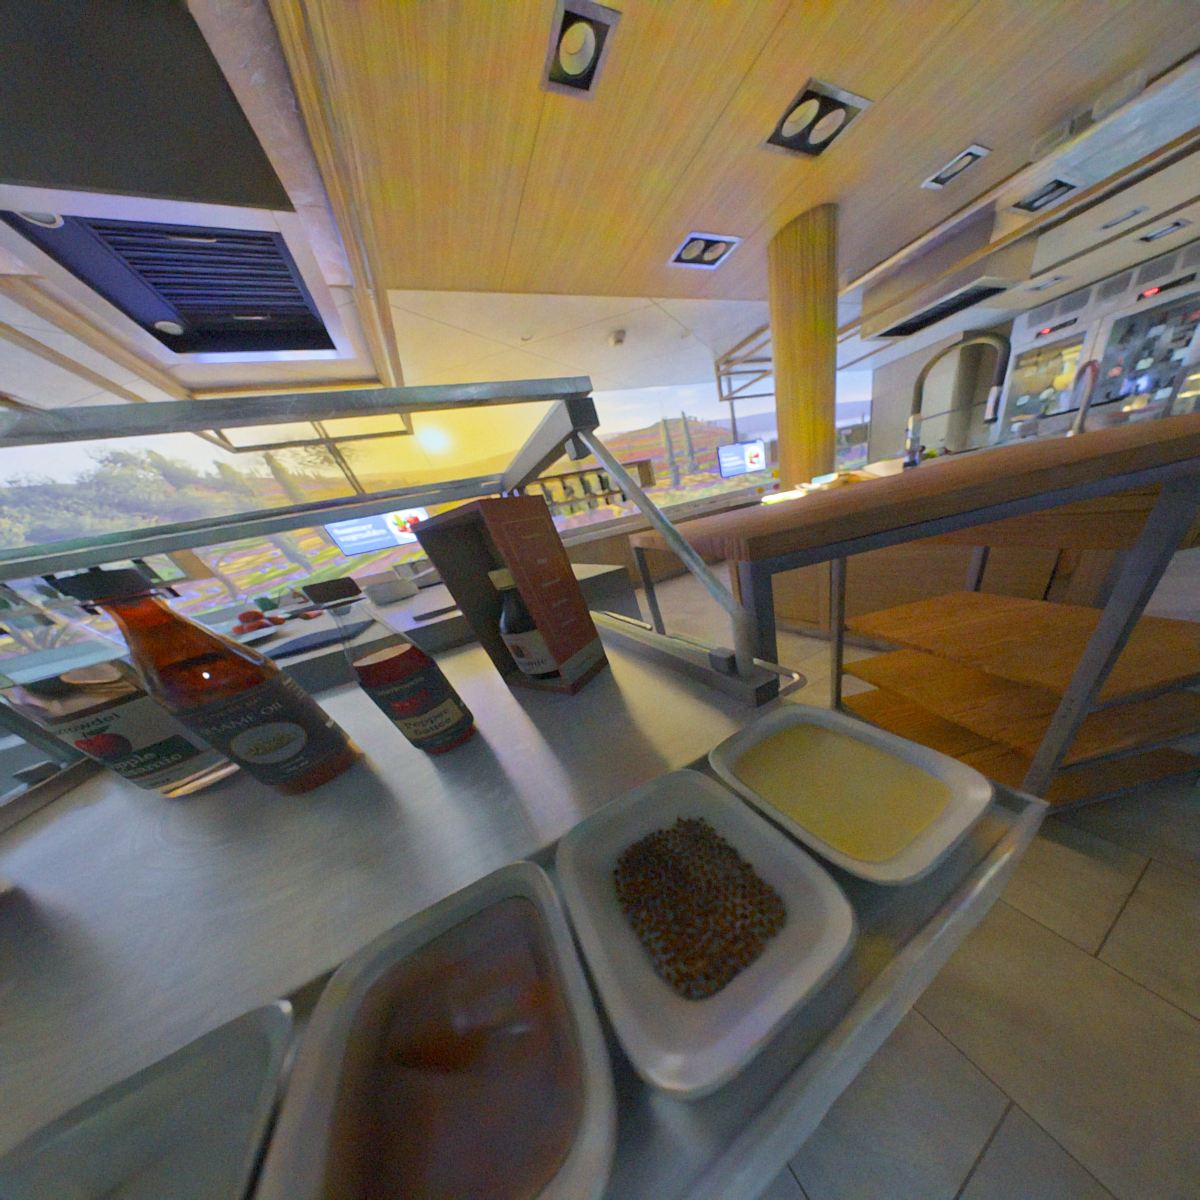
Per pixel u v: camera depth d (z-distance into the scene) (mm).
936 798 133
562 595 276
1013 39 990
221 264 892
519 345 2119
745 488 4329
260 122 801
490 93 844
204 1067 102
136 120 645
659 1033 88
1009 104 1187
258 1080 102
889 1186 384
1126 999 468
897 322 2221
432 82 801
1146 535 411
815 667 1433
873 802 137
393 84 789
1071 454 391
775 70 932
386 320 1196
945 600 964
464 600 299
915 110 1132
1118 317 3023
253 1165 83
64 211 666
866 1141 412
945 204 1614
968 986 510
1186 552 1685
